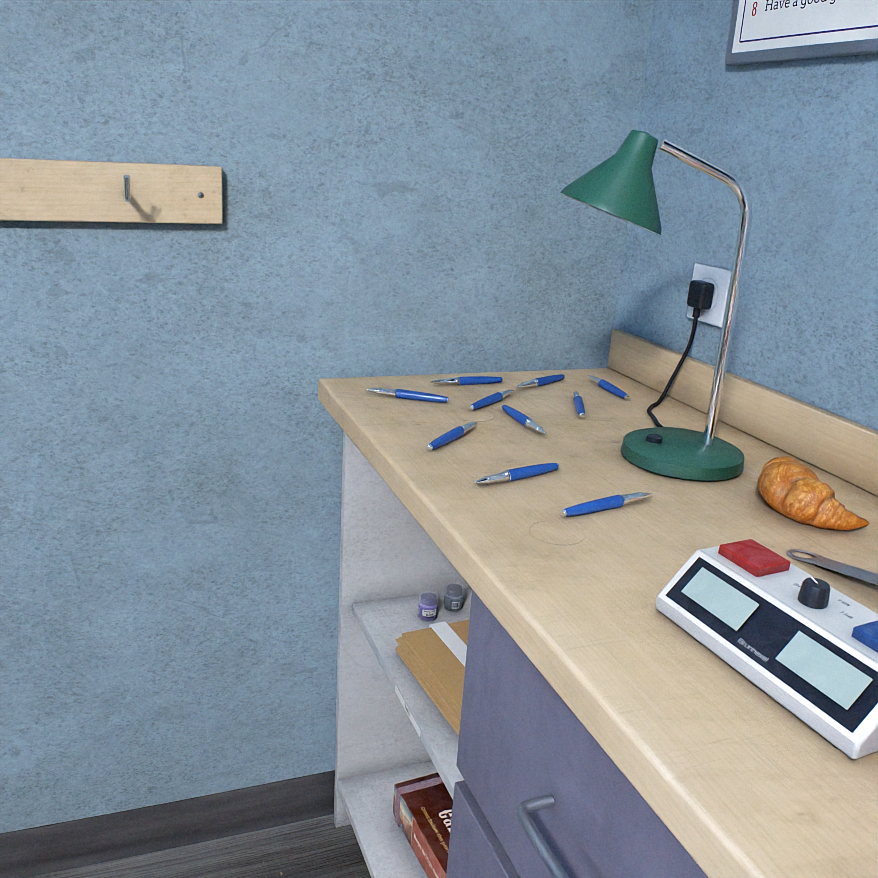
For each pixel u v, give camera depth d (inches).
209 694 56.85
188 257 46.97
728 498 36.40
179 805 58.80
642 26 52.10
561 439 42.66
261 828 61.79
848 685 20.83
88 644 52.46
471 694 33.42
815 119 40.63
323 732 61.40
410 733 61.97
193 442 50.63
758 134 44.36
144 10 42.07
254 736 59.32
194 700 56.58
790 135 42.25
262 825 61.88
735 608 24.29
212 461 51.46
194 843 60.03
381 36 46.72
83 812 56.35
